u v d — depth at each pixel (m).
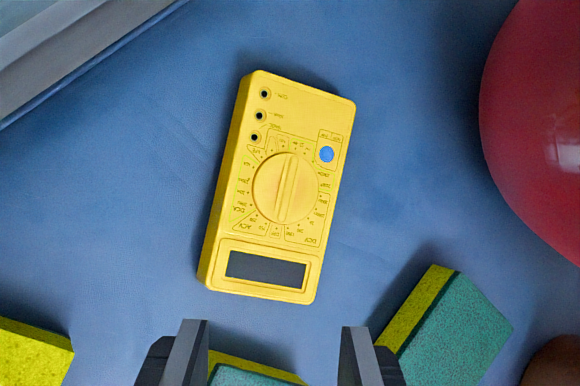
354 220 0.380
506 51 0.341
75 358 0.312
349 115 0.348
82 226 0.309
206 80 0.333
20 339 0.272
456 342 0.381
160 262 0.328
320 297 0.373
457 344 0.381
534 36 0.308
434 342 0.372
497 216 0.432
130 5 0.446
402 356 0.363
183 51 0.328
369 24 0.377
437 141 0.405
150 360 0.142
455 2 0.405
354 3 0.371
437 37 0.400
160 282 0.329
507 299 0.441
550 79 0.289
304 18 0.357
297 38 0.356
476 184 0.422
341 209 0.376
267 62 0.349
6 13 0.173
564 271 0.466
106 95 0.312
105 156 0.312
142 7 0.506
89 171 0.309
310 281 0.342
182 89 0.328
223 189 0.323
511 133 0.331
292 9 0.353
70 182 0.305
